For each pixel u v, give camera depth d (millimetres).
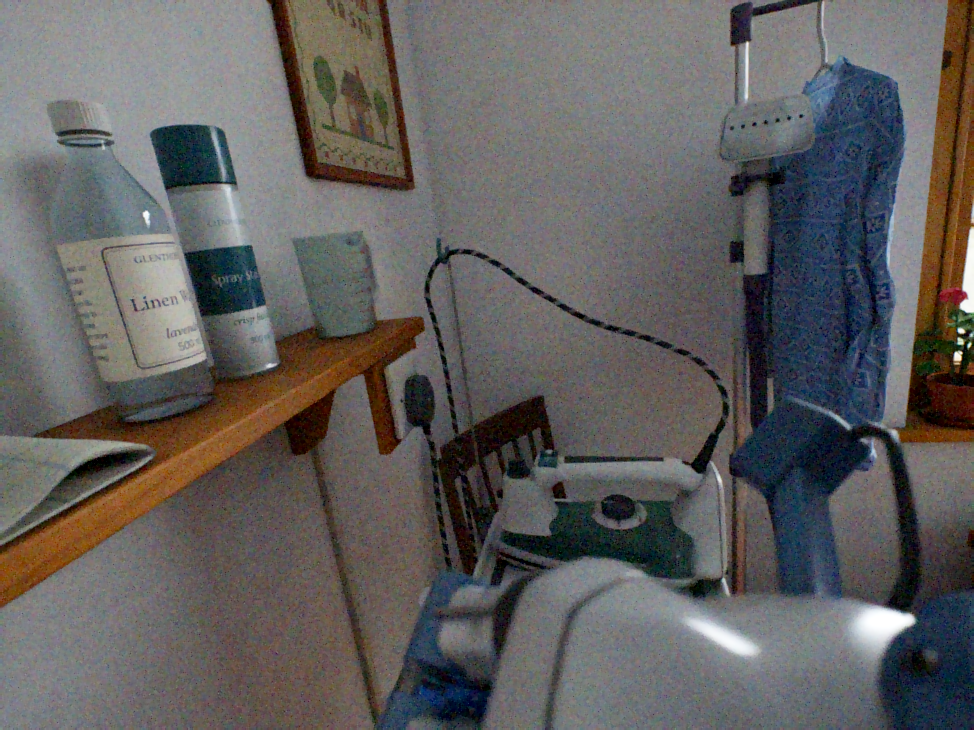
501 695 82
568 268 1194
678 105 1041
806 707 62
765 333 1078
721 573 533
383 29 971
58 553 210
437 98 1161
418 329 626
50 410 362
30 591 342
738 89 797
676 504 579
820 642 69
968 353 1046
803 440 120
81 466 262
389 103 980
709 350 1163
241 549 535
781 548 109
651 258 1139
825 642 69
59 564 210
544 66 1084
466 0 1087
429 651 121
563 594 86
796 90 982
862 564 1212
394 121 999
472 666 116
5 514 206
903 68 931
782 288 979
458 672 118
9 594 193
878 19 920
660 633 70
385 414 523
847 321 735
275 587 583
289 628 603
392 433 536
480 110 1144
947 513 1130
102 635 388
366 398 828
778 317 995
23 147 355
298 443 620
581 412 1289
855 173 653
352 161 817
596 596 82
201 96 519
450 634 120
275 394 365
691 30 998
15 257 346
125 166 431
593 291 1194
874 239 626
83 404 384
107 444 246
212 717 485
